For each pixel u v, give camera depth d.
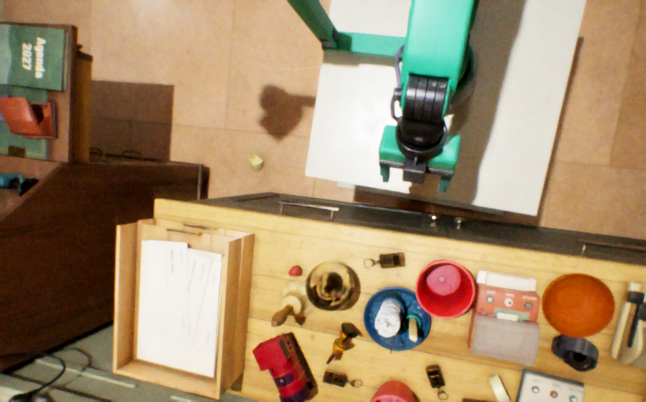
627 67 1.401
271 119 1.722
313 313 0.914
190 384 0.882
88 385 1.003
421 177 0.584
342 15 0.948
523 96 0.877
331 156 0.990
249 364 0.966
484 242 0.925
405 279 0.858
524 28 0.862
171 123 1.834
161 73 1.820
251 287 0.943
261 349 0.846
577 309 0.777
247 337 0.960
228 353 0.871
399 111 0.941
